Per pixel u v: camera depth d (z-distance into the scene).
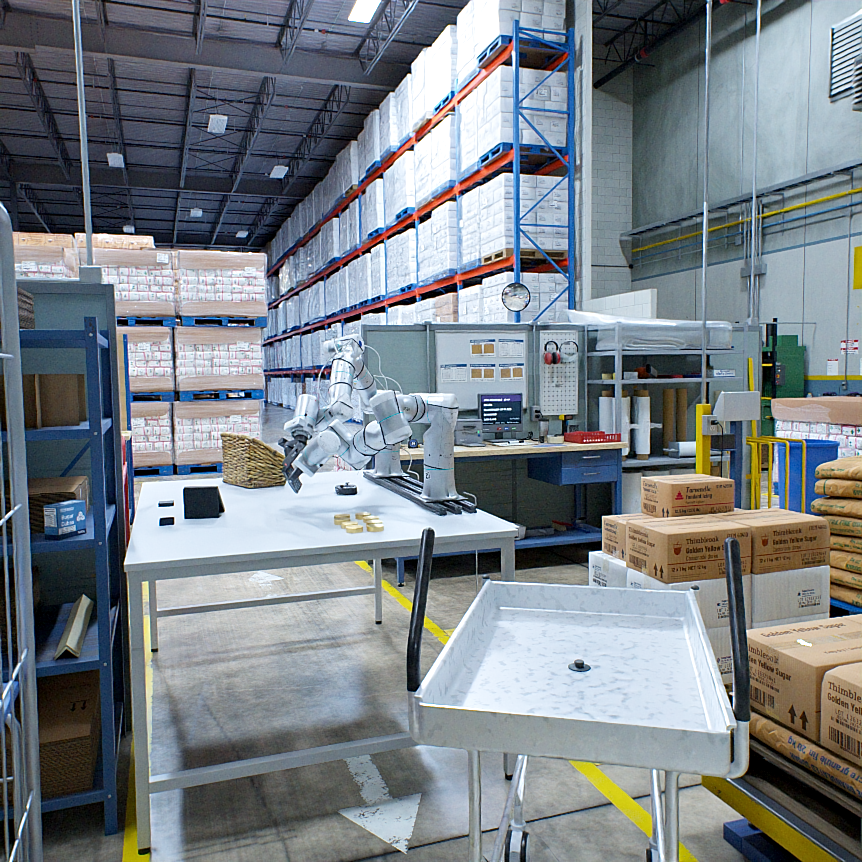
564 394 6.336
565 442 5.834
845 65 13.046
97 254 10.968
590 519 6.472
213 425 11.598
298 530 2.741
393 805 2.607
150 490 3.782
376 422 2.880
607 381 6.068
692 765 1.437
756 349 6.955
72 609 2.933
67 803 2.438
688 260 17.031
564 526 6.036
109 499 3.089
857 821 2.082
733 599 1.537
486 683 1.854
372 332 5.795
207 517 3.002
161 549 2.479
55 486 2.669
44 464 3.036
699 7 16.460
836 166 12.870
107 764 2.465
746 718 1.467
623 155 18.789
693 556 3.105
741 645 1.491
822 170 13.133
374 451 2.933
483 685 1.842
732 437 4.680
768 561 3.222
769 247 14.813
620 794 2.654
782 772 2.330
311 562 2.480
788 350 13.841
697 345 6.229
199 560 2.361
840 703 1.989
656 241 18.077
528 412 6.256
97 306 3.064
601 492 6.522
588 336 6.357
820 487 4.331
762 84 14.862
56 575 3.073
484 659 2.008
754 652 2.268
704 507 3.498
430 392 5.973
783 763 2.172
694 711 1.690
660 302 18.014
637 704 1.728
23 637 1.350
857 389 13.094
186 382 11.400
